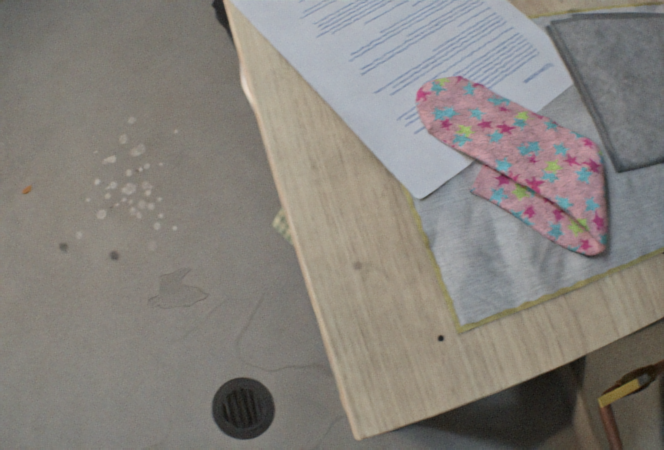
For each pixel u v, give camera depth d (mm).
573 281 393
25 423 1153
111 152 1416
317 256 395
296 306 1290
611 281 395
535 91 451
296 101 440
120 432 1165
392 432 1193
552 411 1214
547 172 402
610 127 437
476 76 454
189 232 1345
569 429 1198
